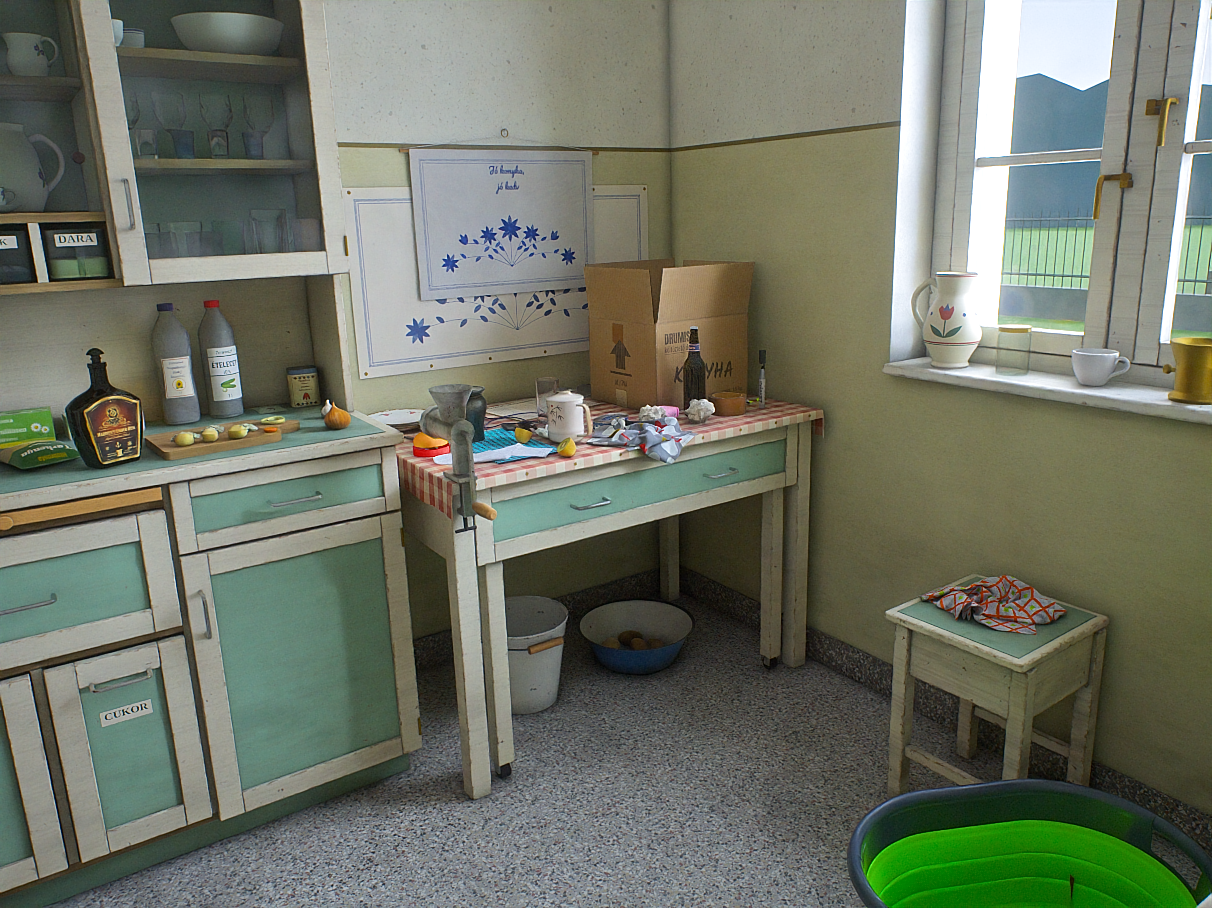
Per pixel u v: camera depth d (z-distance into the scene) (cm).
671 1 278.1
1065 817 168.1
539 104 261.2
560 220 270.9
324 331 223.9
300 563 193.2
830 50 231.5
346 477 195.3
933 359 222.6
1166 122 179.1
